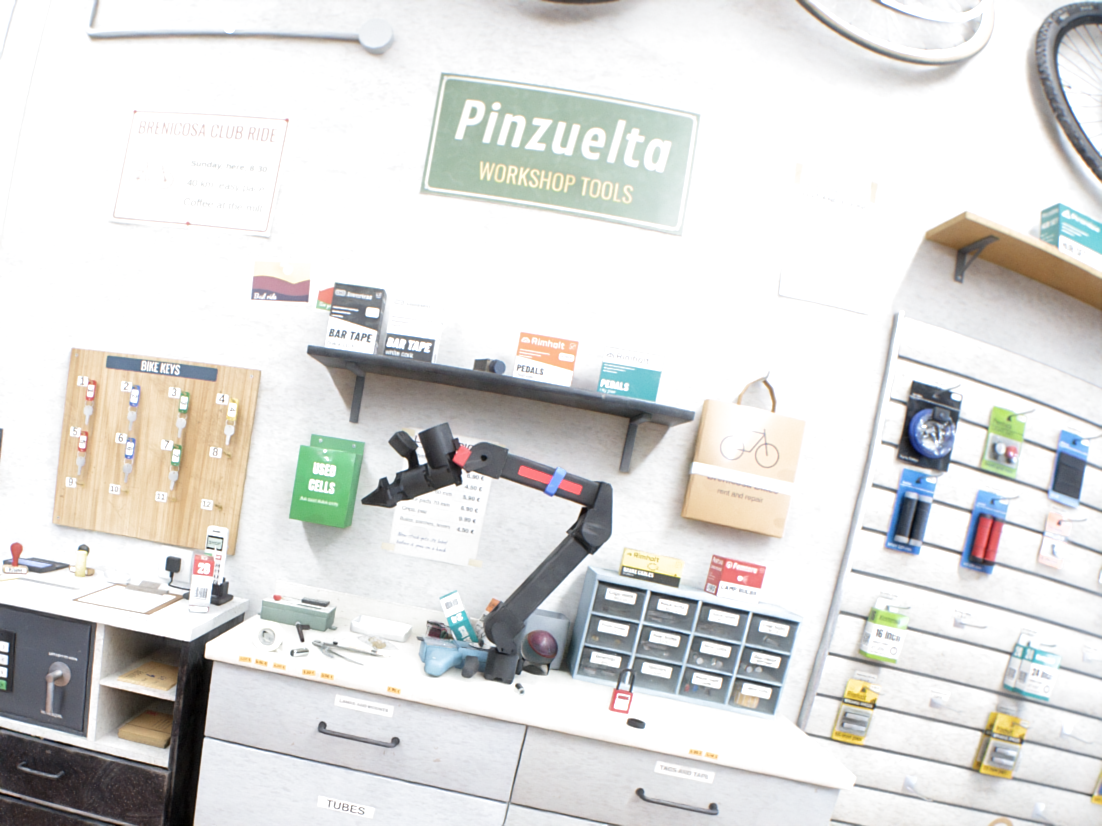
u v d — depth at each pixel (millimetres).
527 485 1500
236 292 1842
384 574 1935
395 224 1750
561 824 1491
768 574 1785
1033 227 1477
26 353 1957
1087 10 1175
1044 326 1531
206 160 1779
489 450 1485
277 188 1769
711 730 1509
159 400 1913
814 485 1723
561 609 1884
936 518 1660
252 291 1835
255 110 1735
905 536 1646
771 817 1421
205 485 1941
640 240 1670
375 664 1567
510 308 1752
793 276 1626
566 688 1640
